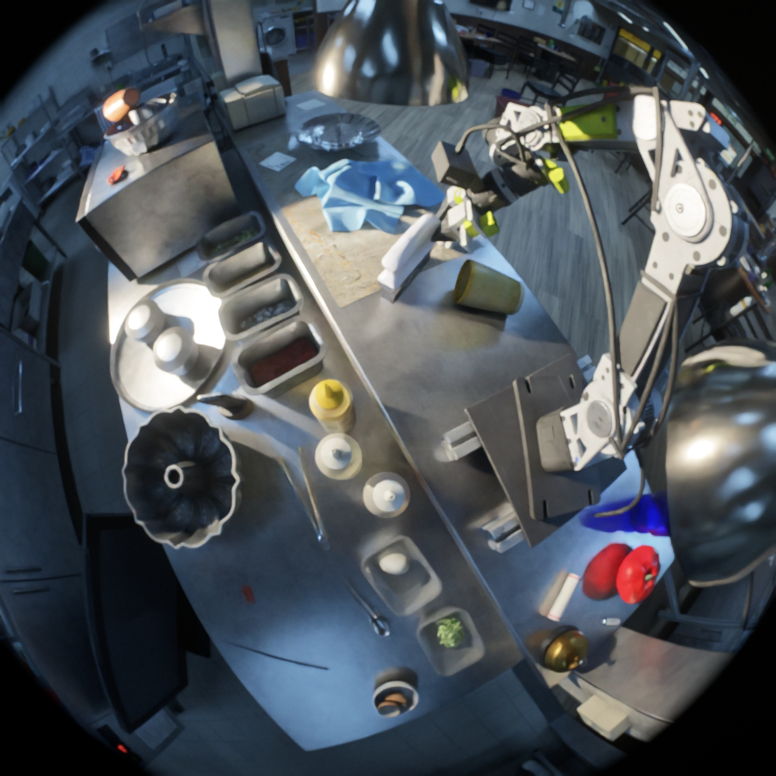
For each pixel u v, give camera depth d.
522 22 2.908
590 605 0.363
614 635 0.329
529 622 0.361
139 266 0.691
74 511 1.193
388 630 0.473
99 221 0.505
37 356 1.236
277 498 0.563
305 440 0.605
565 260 1.900
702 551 0.074
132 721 0.357
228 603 0.479
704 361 0.107
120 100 0.390
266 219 0.809
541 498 0.383
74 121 1.482
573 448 0.334
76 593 0.784
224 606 0.476
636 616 1.066
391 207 0.610
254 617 0.474
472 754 0.775
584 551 0.401
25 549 0.615
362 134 0.747
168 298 0.709
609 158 2.648
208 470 0.552
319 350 0.610
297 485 0.574
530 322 0.544
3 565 0.412
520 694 0.956
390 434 0.615
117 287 0.726
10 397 0.900
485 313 0.546
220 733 0.779
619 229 2.111
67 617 0.619
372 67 0.171
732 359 0.087
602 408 0.276
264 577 0.506
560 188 0.340
